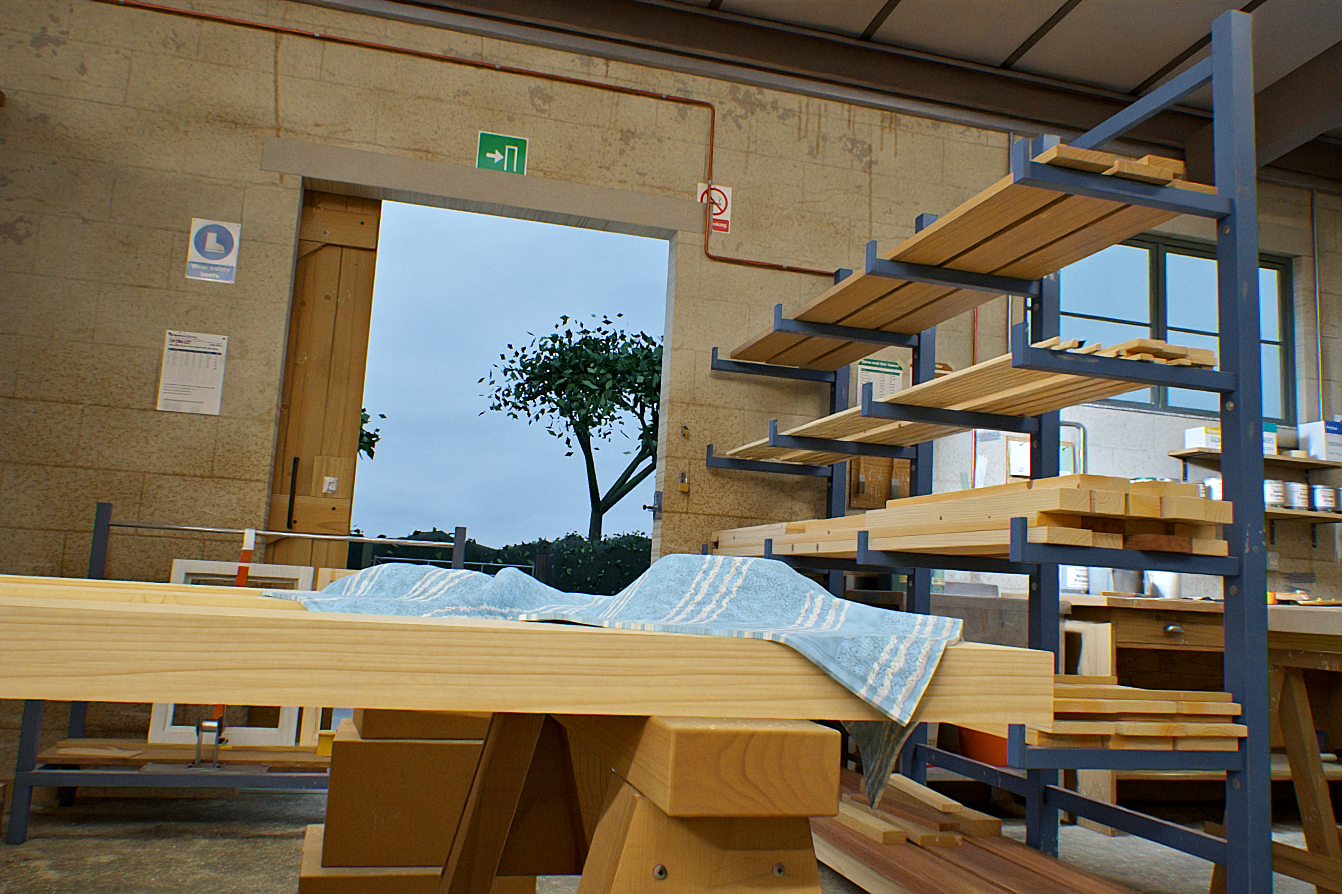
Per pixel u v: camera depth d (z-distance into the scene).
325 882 1.300
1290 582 4.976
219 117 3.937
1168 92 2.575
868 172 4.640
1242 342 2.266
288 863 2.898
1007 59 4.812
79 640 0.509
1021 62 4.842
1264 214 5.205
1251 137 2.343
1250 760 2.143
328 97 4.054
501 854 1.122
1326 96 4.250
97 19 3.864
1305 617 2.523
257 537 3.795
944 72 4.804
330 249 4.173
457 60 4.181
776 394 4.396
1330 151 5.366
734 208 4.448
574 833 1.210
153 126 3.871
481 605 0.781
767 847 0.593
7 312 3.667
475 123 4.196
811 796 0.548
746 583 0.780
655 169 4.375
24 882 2.587
